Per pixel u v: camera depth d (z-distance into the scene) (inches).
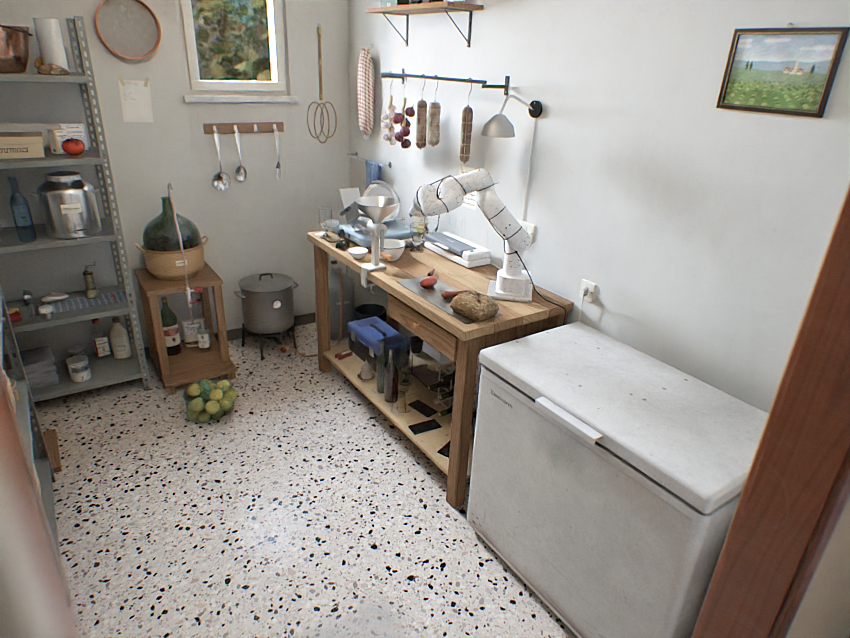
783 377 40.84
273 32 130.97
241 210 140.98
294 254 153.34
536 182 97.29
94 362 129.33
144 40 115.99
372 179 137.99
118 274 130.58
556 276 97.80
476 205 111.90
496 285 97.02
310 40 135.30
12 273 119.01
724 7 66.72
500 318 87.73
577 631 75.17
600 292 90.52
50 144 108.82
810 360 38.96
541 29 89.81
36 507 13.04
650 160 78.61
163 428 115.75
